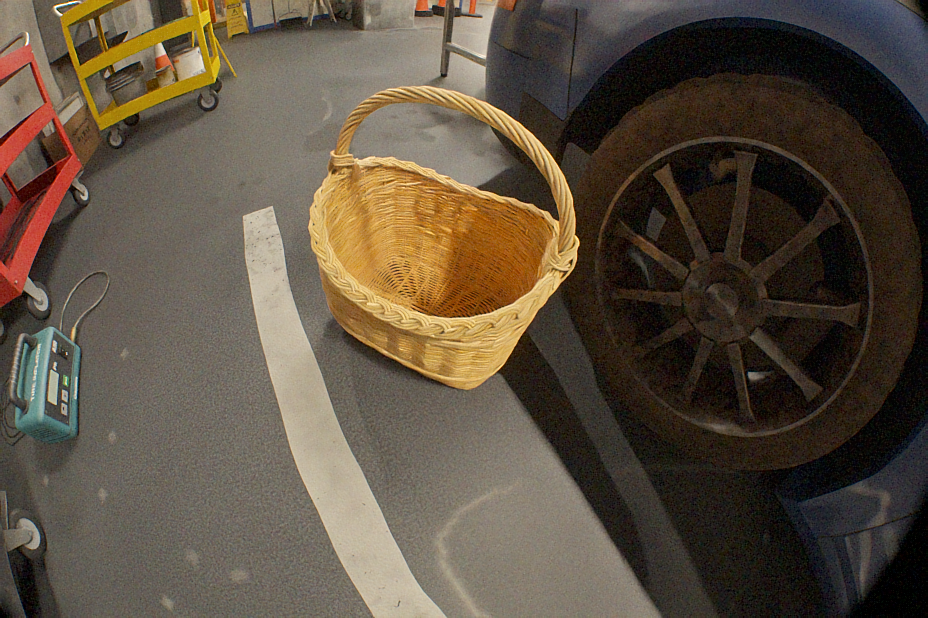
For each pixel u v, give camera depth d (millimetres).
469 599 319
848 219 135
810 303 203
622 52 330
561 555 364
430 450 495
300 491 425
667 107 303
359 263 672
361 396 552
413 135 1185
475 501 437
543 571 347
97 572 177
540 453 493
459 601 317
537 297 360
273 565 327
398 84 1581
